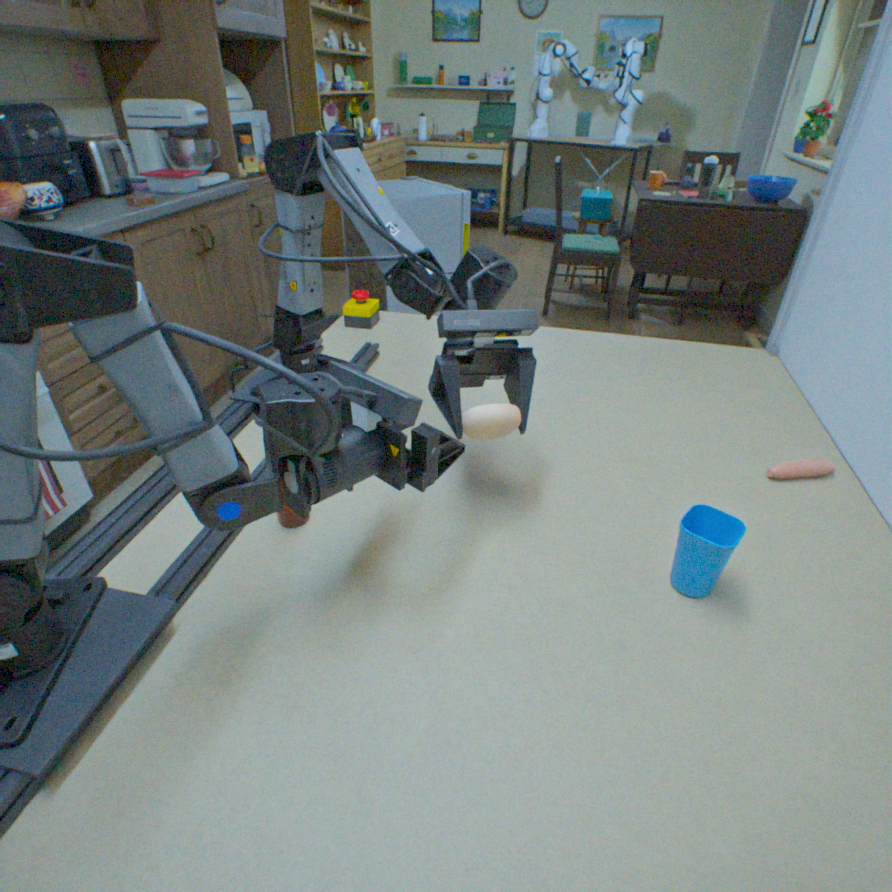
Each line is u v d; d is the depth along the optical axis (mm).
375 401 569
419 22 5218
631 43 4309
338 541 737
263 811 463
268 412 495
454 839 449
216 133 2368
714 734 527
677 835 455
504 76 5229
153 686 556
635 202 5689
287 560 706
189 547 679
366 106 4724
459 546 735
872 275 918
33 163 1719
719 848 447
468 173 5863
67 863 428
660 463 904
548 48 4652
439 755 506
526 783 487
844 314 994
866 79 989
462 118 5590
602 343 1312
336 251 4357
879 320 880
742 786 488
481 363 735
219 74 2237
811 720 540
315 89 3767
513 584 681
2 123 1627
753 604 662
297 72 3732
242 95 2652
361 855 438
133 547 718
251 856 436
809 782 491
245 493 513
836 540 758
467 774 492
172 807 463
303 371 1004
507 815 465
